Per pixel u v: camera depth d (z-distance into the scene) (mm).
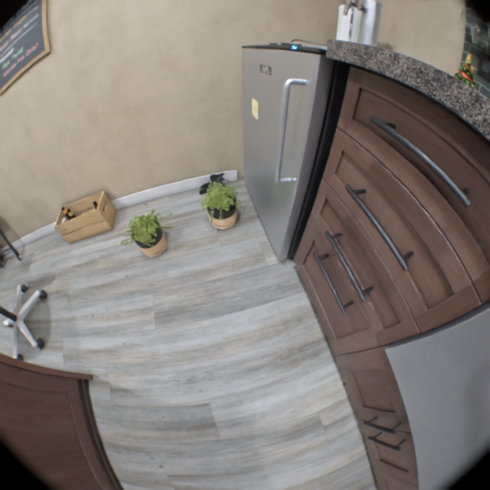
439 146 170
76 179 919
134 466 322
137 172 1080
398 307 308
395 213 297
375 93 237
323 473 344
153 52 574
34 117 480
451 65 228
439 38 186
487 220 118
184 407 569
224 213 1003
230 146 1156
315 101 354
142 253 1009
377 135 279
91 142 800
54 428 185
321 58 270
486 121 62
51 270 901
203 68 727
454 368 138
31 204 839
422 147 201
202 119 960
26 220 893
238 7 482
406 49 370
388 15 306
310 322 799
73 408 349
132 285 892
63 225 904
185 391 613
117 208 1213
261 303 858
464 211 156
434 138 173
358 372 470
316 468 370
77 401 396
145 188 1194
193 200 1253
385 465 208
